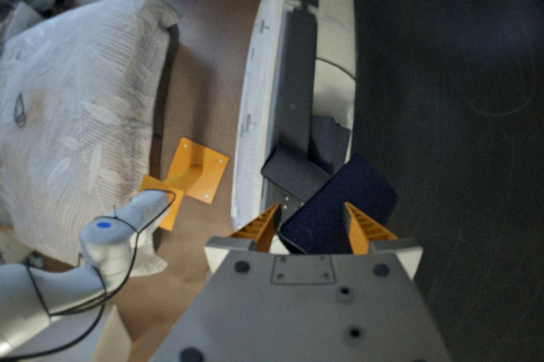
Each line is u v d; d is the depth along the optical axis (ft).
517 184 0.321
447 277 0.581
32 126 1.251
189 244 4.393
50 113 1.435
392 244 0.250
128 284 3.918
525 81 0.215
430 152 0.782
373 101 1.211
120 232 0.712
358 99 1.377
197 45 3.753
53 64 1.232
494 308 0.272
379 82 1.139
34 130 1.293
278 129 1.248
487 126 0.463
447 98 0.659
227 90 4.176
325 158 1.424
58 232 1.673
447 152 0.683
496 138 0.423
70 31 1.225
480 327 0.291
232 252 0.247
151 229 1.110
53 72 1.279
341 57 1.568
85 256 0.541
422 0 0.621
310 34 1.209
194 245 4.437
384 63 1.071
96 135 1.865
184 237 4.332
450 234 0.626
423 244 0.766
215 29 3.802
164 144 3.908
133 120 2.443
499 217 0.394
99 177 1.976
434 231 0.717
